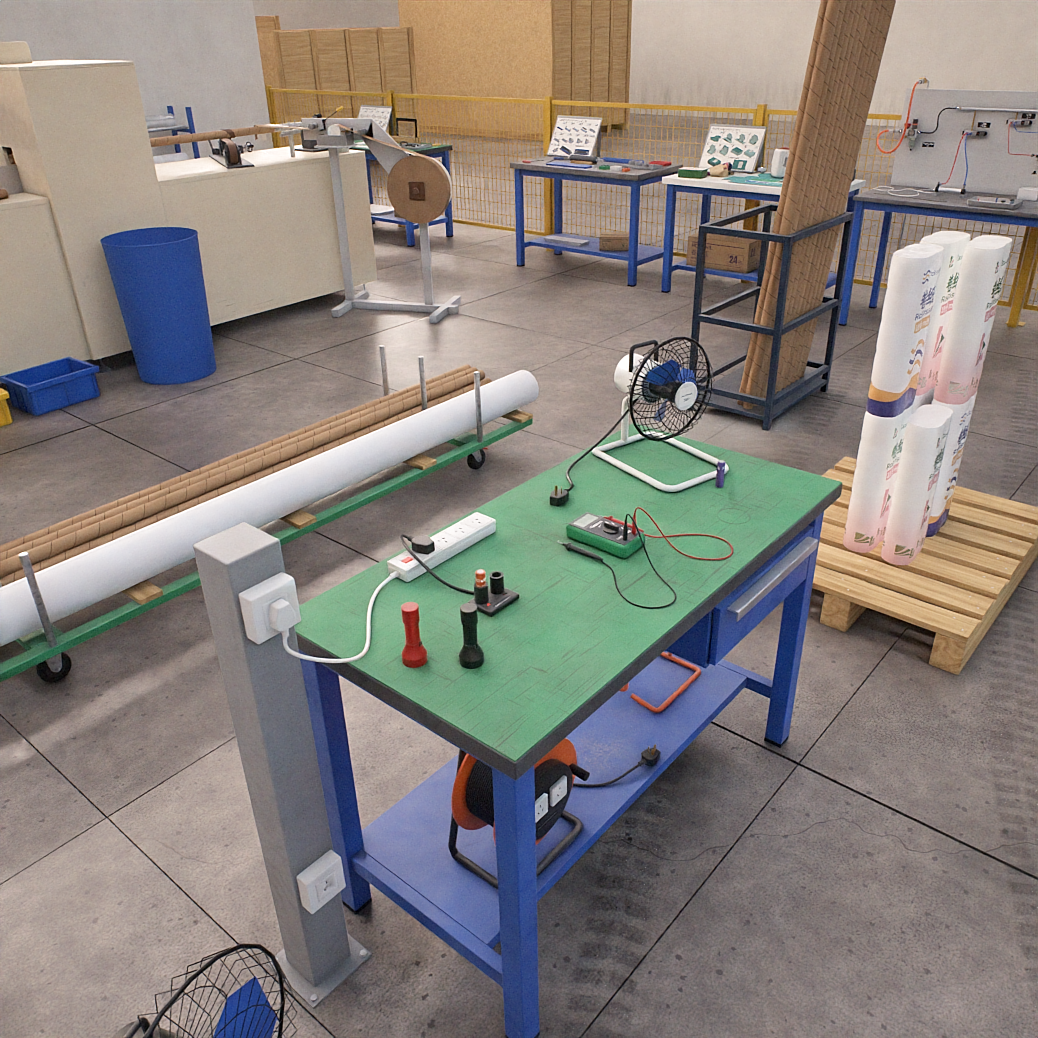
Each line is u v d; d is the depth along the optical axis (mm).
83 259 5050
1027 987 1886
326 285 6415
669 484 2171
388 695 1541
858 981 1906
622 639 1634
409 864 1973
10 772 2496
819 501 2080
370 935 2027
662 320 6073
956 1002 1861
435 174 5841
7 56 4892
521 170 7108
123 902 2117
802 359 4776
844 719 2612
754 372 4388
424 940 2013
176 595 3010
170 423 4673
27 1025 1860
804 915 2048
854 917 2041
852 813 2306
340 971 1944
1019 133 5277
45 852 2250
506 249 8048
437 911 1867
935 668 2806
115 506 3305
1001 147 5362
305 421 4659
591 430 4480
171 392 5070
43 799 2406
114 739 2603
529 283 7010
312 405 4852
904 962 1942
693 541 1933
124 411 4833
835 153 4075
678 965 1947
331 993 1907
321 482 3410
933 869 2150
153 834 2293
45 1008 1891
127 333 5142
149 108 8704
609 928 2029
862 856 2188
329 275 6409
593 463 2282
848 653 2881
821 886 2115
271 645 1528
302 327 6106
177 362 5127
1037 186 5320
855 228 5594
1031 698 2675
